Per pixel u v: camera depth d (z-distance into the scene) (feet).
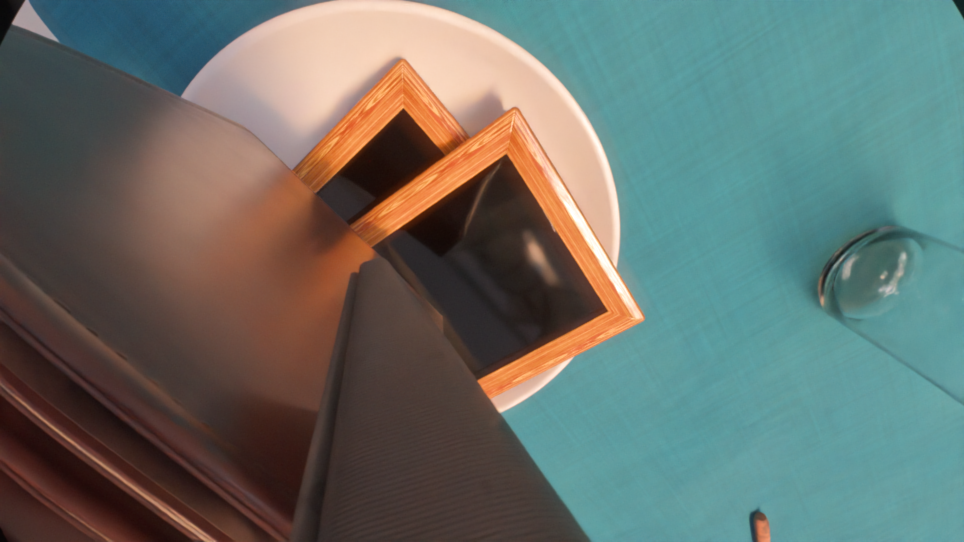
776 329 0.923
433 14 0.502
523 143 0.561
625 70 0.668
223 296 0.171
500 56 0.540
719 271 0.846
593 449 1.044
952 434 1.138
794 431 1.075
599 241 0.621
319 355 0.199
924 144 0.760
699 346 0.927
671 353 0.929
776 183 0.772
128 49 0.601
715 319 0.898
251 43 0.502
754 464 1.120
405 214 0.613
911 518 1.307
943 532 1.377
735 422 1.042
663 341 0.913
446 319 0.695
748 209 0.791
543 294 0.668
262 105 0.583
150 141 0.226
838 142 0.746
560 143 0.621
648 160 0.735
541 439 1.015
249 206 0.274
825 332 0.938
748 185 0.769
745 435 1.066
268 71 0.547
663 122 0.708
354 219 0.653
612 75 0.669
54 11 0.570
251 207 0.276
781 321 0.914
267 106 0.588
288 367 0.170
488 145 0.564
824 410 1.049
